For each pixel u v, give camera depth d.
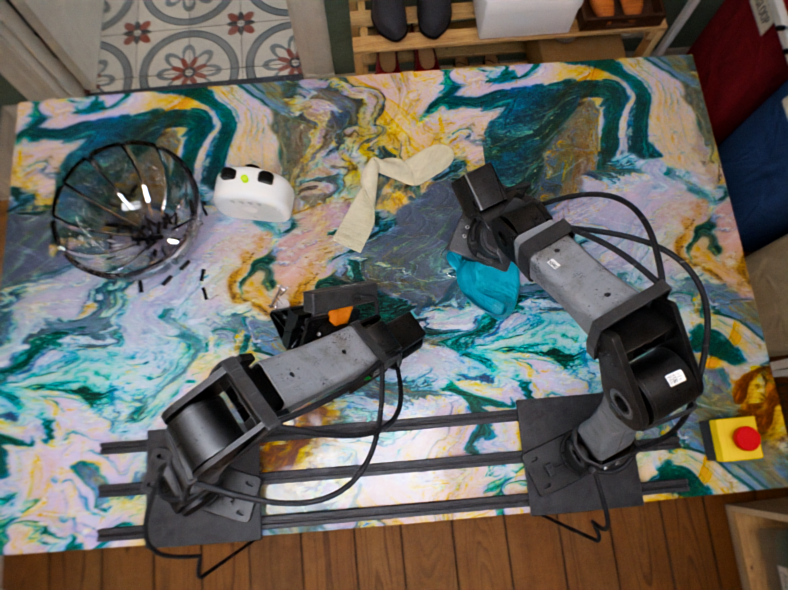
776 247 1.330
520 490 0.946
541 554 1.670
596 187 1.083
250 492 0.910
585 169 1.093
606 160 1.097
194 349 1.005
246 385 0.555
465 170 1.092
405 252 1.050
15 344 1.007
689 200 1.077
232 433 0.585
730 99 1.466
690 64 1.152
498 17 1.321
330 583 1.651
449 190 1.081
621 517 1.696
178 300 1.027
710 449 0.943
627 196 1.079
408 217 1.067
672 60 1.155
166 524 0.907
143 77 2.074
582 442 0.815
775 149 1.294
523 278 1.038
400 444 0.965
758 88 1.400
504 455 0.940
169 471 0.741
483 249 0.807
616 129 1.114
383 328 0.747
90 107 1.127
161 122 1.118
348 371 0.674
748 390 0.987
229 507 0.905
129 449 0.942
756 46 1.322
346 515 0.920
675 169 1.093
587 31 1.395
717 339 1.010
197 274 1.039
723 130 1.596
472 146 1.105
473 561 1.666
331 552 1.672
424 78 1.143
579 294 0.604
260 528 0.906
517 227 0.698
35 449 0.961
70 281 1.036
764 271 1.376
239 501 0.907
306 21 1.639
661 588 1.646
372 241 1.056
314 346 0.665
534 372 0.995
